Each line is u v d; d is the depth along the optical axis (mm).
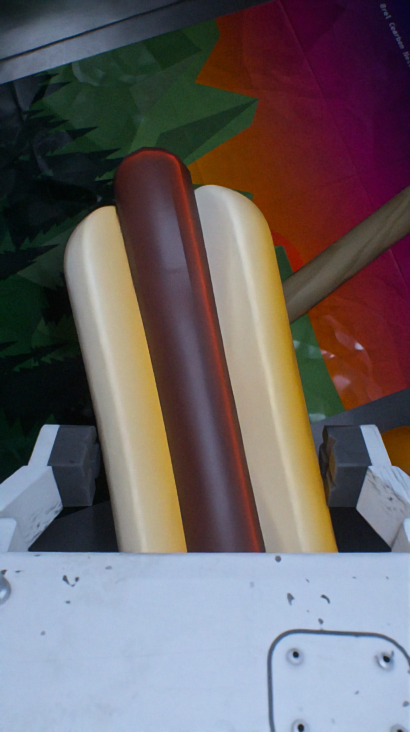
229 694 85
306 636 92
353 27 381
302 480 140
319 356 343
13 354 338
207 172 360
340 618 95
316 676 87
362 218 358
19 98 365
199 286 142
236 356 146
